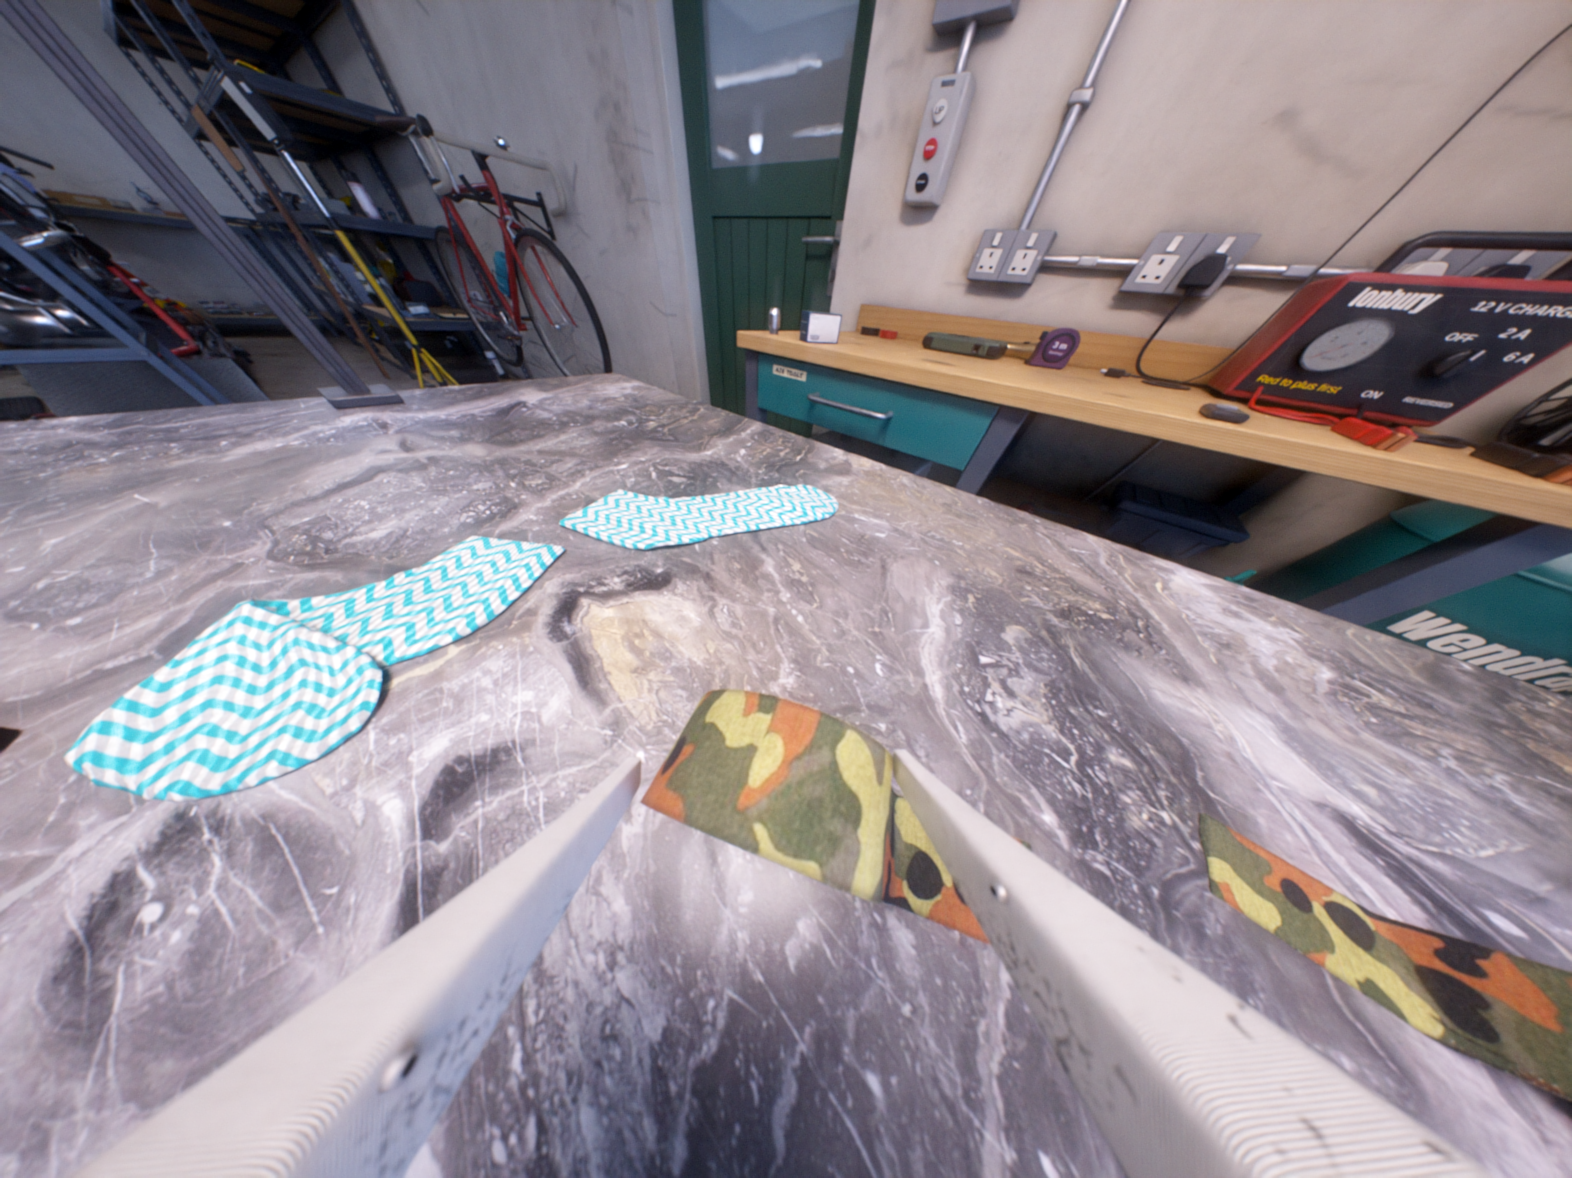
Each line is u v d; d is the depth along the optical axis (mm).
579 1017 81
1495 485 292
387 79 1573
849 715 146
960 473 1058
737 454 362
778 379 685
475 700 136
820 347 579
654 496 276
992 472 949
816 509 268
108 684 128
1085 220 637
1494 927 110
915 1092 77
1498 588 427
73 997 77
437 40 1276
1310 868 118
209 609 157
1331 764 149
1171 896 109
